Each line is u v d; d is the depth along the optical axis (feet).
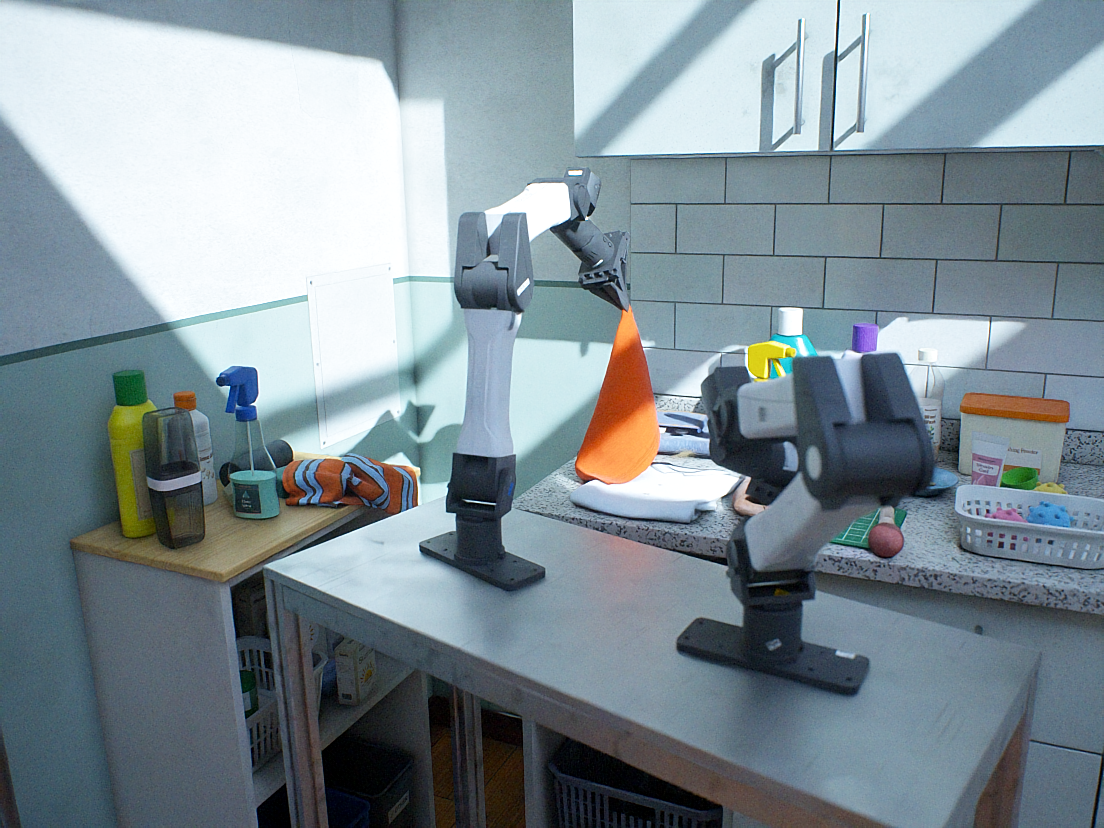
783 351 5.162
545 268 6.671
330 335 6.337
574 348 6.723
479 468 4.036
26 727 4.466
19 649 4.399
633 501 4.855
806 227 5.811
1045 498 4.395
